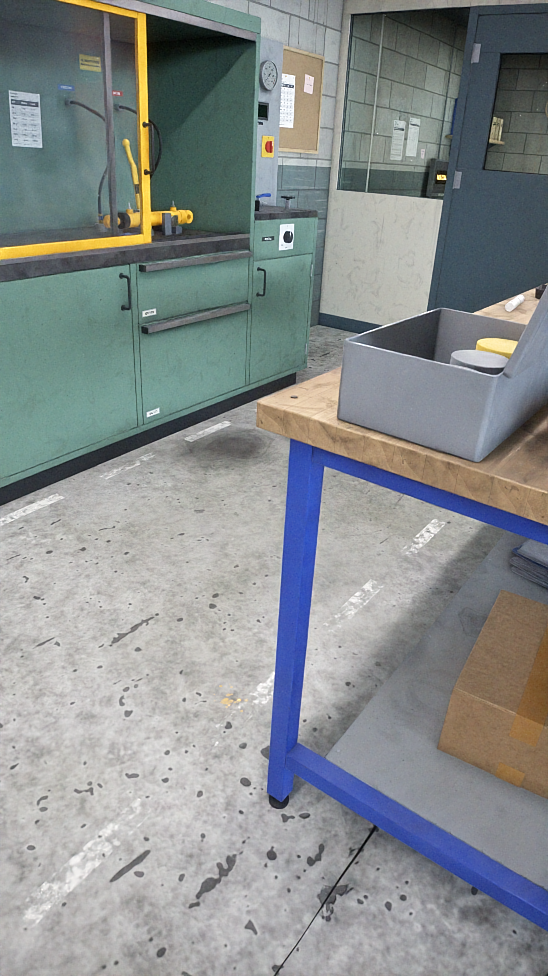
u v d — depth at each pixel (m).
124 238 2.316
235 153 2.752
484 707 1.118
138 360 2.557
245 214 2.837
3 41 2.382
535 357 0.715
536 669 1.187
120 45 2.799
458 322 0.987
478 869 1.003
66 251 2.136
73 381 2.326
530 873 0.998
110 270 2.299
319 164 4.344
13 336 2.066
